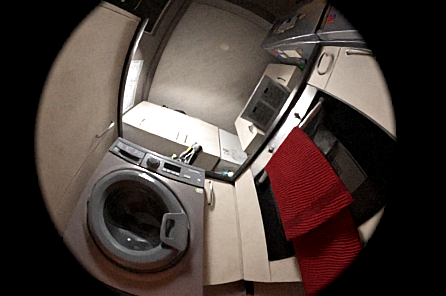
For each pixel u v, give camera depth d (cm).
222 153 153.6
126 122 110.1
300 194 24.3
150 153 58.9
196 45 138.7
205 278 23.2
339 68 17.1
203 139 155.2
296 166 30.2
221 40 133.9
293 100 46.6
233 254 38.7
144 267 13.9
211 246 40.2
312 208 18.4
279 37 54.3
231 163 150.3
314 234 14.5
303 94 41.0
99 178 29.9
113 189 30.8
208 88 189.0
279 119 53.9
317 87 31.9
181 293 11.1
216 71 170.5
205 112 216.1
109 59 20.6
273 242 28.8
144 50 92.9
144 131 118.7
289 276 11.6
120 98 42.7
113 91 35.1
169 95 192.1
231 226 54.0
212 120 226.3
